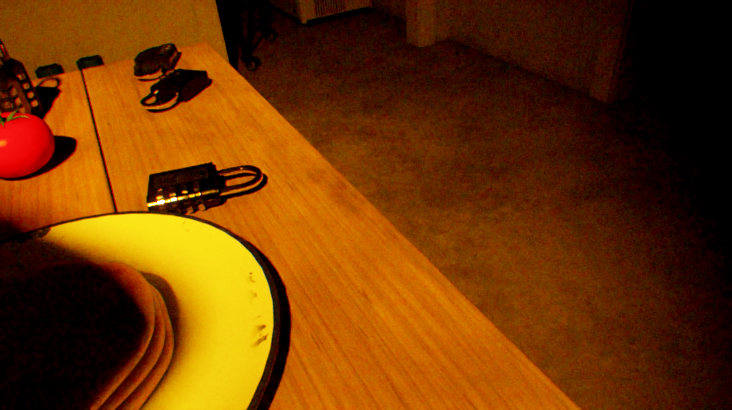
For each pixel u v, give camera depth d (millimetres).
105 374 207
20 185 396
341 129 2122
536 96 2237
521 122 2051
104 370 208
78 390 202
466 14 2742
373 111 2239
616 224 1490
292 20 3516
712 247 1380
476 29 2710
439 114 2166
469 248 1454
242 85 532
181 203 338
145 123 473
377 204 1665
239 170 370
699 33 2711
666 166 1715
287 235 320
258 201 354
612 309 1232
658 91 2184
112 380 207
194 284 282
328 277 286
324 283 282
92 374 207
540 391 218
